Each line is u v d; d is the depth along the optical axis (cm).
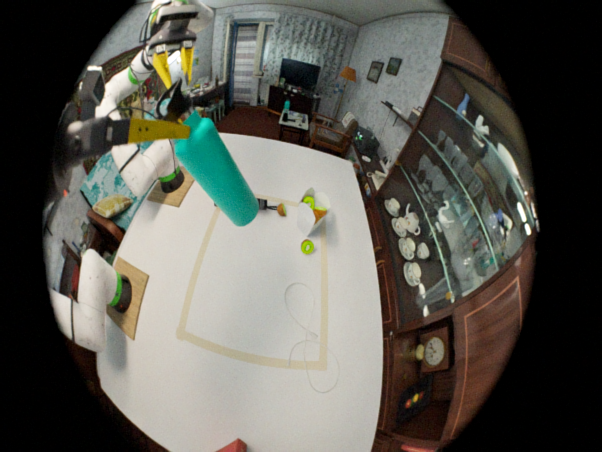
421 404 31.2
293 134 293.5
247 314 48.3
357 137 149.3
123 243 46.1
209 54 220.6
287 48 226.7
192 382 30.3
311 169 97.4
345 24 169.2
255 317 48.3
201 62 210.4
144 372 23.8
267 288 54.6
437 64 44.6
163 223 57.8
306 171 95.2
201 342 39.1
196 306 45.1
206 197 70.5
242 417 27.9
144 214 57.1
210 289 49.7
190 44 13.7
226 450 15.7
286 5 146.0
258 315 48.9
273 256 61.8
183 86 195.7
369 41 145.1
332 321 51.9
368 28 135.1
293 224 71.9
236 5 132.5
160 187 66.0
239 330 44.8
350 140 161.2
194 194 70.0
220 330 43.2
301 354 44.1
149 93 119.7
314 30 187.1
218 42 206.4
